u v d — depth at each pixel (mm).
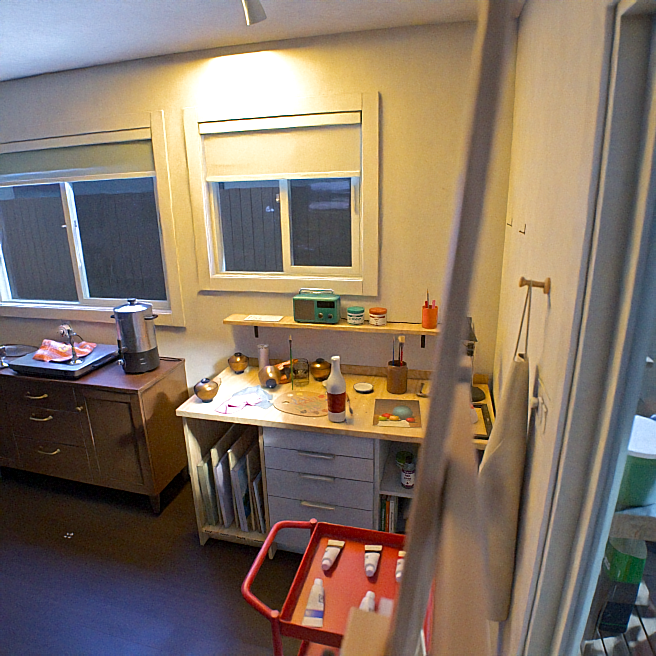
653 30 671
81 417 2411
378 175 2093
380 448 1949
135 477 2446
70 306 2820
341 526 1349
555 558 991
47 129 2461
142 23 1756
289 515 2108
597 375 857
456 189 2038
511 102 1880
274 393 2209
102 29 1791
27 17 1603
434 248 2138
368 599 1101
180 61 2183
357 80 2010
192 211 2380
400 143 2042
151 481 2412
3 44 1865
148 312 2395
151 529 2429
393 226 2157
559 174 1075
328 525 1360
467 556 317
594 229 804
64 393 2393
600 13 733
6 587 2033
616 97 720
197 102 2222
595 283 812
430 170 2043
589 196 796
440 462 386
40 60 2136
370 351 2369
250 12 1408
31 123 2495
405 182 2086
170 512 2564
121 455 2425
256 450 2230
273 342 2498
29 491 2746
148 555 2247
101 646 1760
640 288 741
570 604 948
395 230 2160
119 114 2344
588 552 902
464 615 270
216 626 1858
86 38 1882
